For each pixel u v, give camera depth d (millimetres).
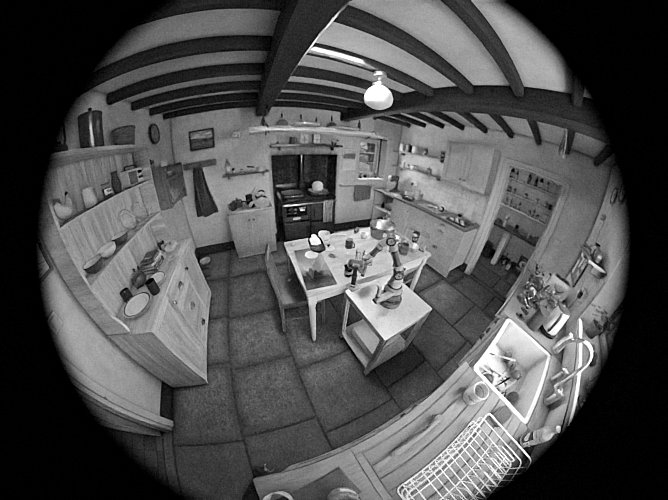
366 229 2209
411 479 226
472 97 873
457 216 2564
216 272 2431
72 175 289
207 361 1262
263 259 2824
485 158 1755
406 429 407
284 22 348
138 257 1026
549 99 375
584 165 653
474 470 188
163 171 1311
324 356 1505
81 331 286
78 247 376
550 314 611
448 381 553
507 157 1626
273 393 1140
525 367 612
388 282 1208
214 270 2466
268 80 915
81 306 338
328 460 323
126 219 870
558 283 816
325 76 1127
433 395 511
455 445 276
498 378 606
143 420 407
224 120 1982
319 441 827
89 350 295
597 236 552
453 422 390
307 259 1589
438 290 2325
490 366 717
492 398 422
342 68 1057
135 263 970
